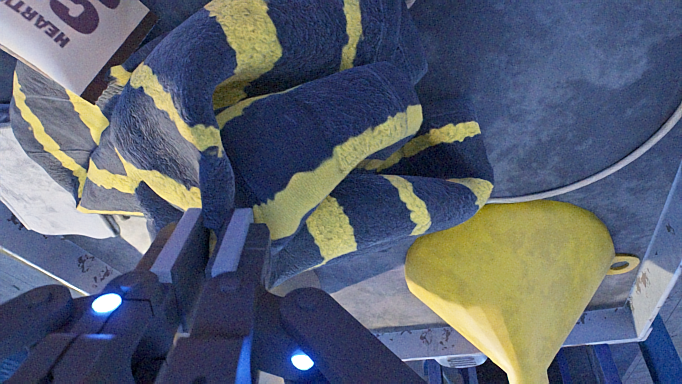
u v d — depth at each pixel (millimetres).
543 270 231
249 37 101
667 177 216
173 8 156
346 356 74
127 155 126
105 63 130
